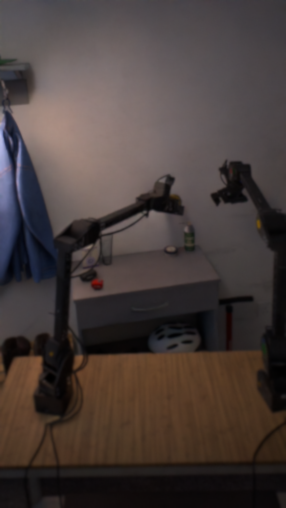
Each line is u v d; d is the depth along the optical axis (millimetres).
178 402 1246
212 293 1747
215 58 1825
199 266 1819
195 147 1908
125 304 1689
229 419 1183
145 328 2054
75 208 1880
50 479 1805
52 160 1810
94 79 1758
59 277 1221
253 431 1144
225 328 2175
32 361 1436
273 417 1182
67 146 1807
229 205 2008
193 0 1750
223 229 2034
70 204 1872
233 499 1471
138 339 2044
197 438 1132
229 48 1825
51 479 1805
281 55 1873
